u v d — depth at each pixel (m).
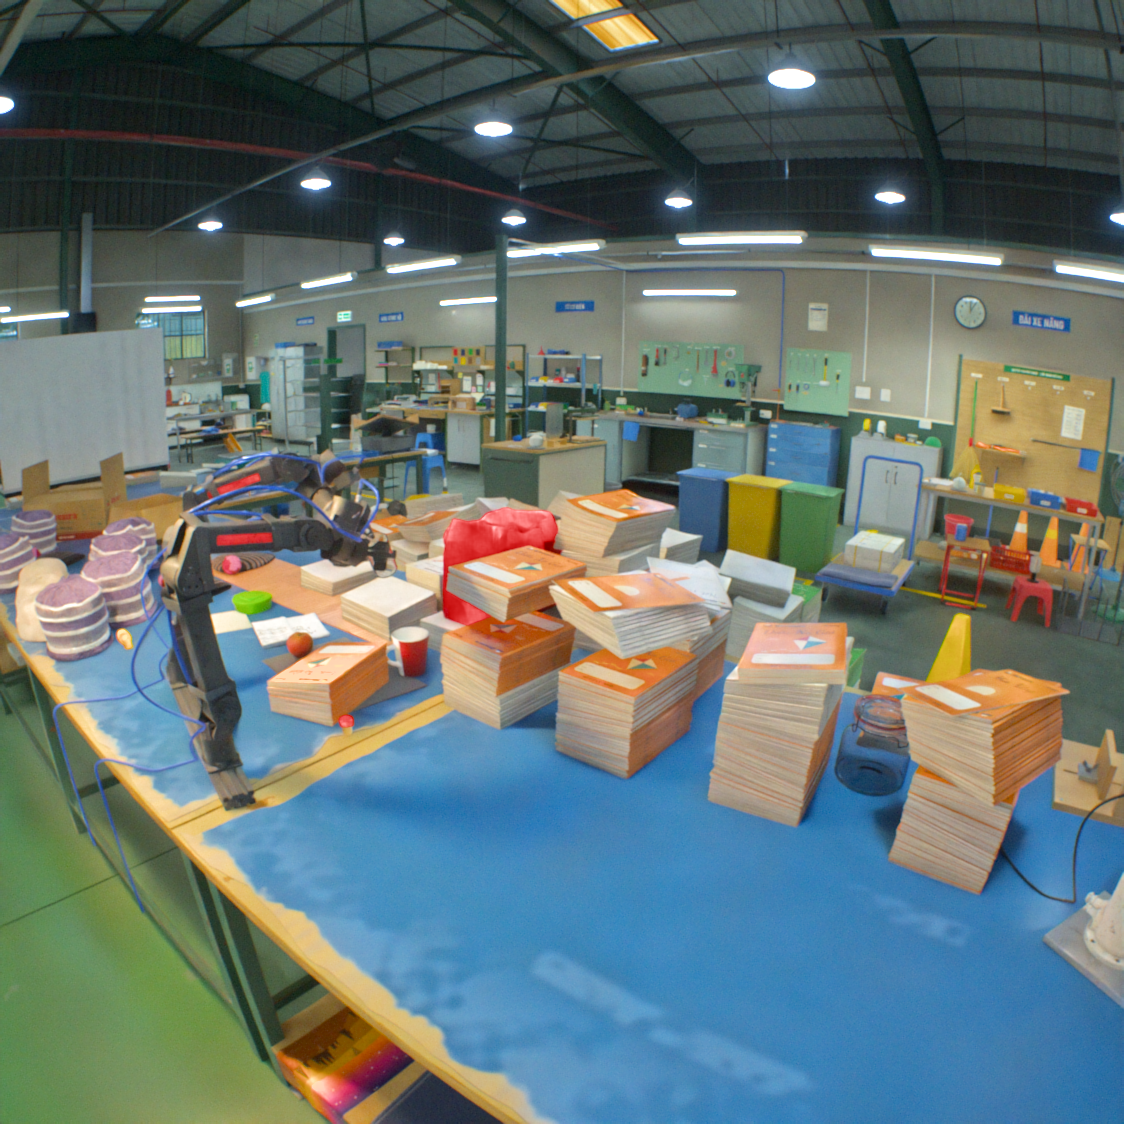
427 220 17.006
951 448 6.272
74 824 2.054
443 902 0.963
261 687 1.608
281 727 1.434
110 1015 1.378
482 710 1.482
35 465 2.944
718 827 1.138
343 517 1.316
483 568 1.450
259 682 1.633
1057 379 5.421
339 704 1.461
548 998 0.794
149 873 1.936
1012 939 0.803
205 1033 1.393
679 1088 0.654
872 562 4.555
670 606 1.290
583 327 8.765
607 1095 0.650
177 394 12.867
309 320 12.225
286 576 2.432
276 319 12.892
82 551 2.747
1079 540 4.684
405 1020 0.750
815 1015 0.738
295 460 1.487
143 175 11.037
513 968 0.843
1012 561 4.560
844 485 7.202
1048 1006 0.668
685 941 0.887
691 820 1.160
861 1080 0.631
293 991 1.406
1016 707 0.886
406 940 0.885
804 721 1.076
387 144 6.684
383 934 0.893
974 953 0.793
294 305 12.432
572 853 1.080
